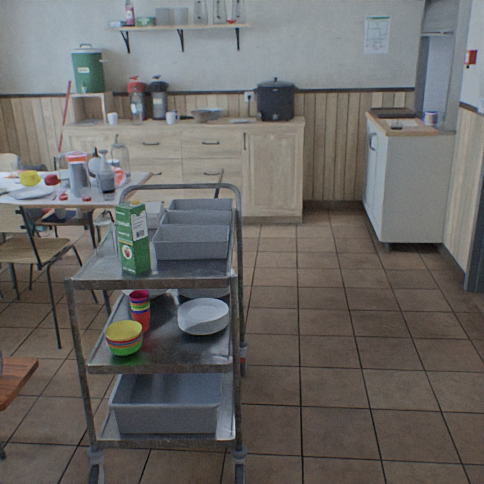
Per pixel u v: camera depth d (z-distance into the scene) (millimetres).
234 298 1646
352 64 4558
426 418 2269
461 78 3511
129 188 2345
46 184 3167
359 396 2419
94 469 1881
